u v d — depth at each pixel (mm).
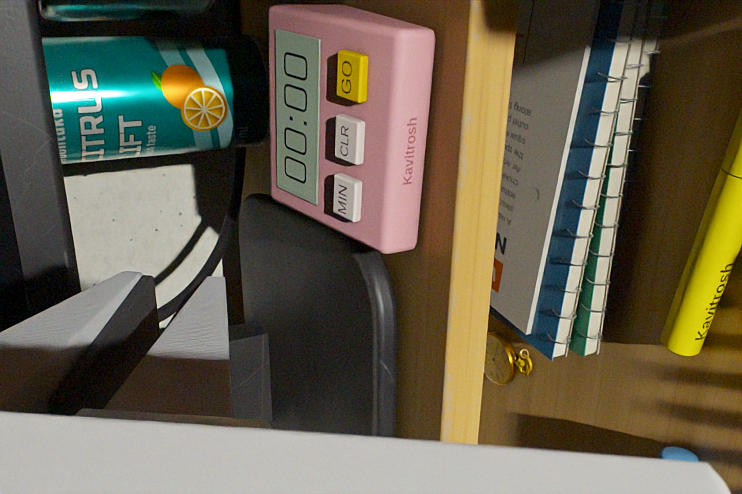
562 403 356
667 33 268
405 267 262
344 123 233
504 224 321
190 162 417
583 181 276
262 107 321
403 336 272
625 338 312
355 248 270
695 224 271
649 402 306
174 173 414
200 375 82
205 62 308
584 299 302
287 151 264
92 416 67
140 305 107
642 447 314
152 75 296
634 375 311
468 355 251
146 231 418
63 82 280
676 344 271
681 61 265
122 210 407
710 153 260
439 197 234
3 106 232
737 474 274
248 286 397
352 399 294
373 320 265
